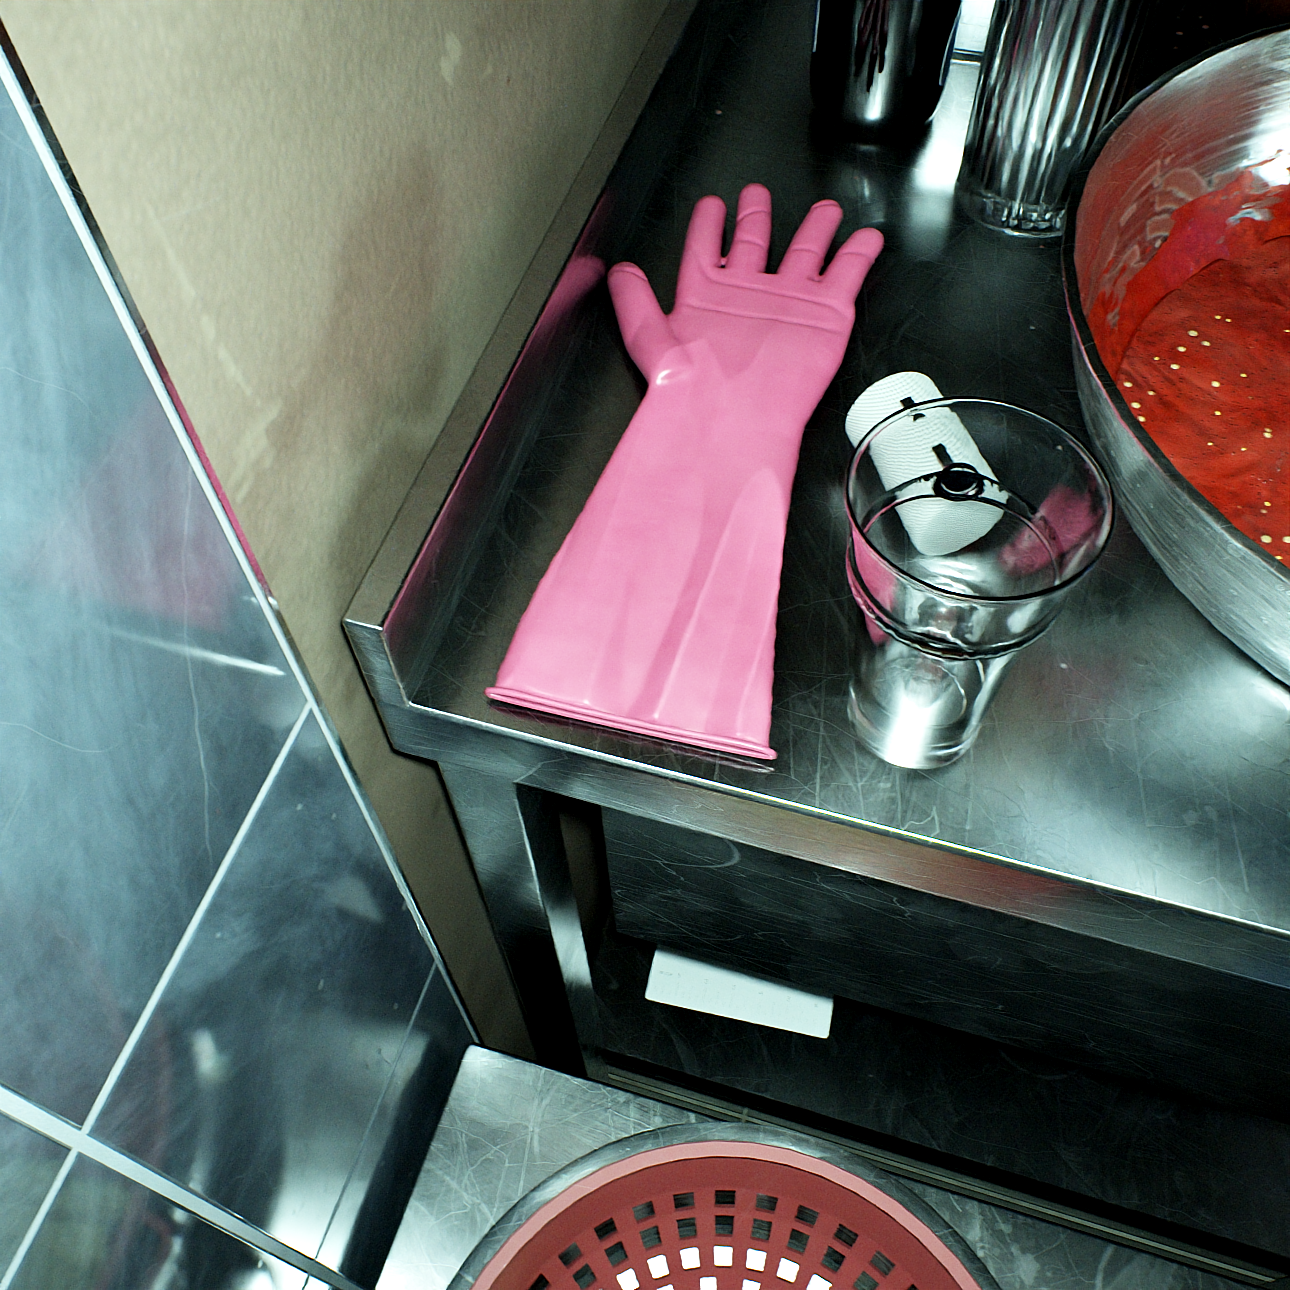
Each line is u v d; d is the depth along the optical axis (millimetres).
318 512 493
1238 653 538
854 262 661
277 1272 618
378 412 524
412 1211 766
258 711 462
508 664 532
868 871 528
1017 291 668
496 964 947
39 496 320
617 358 648
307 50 409
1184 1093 784
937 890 523
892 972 765
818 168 731
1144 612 551
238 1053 514
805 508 589
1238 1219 1023
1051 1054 798
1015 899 509
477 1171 778
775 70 787
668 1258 704
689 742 518
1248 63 565
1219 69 559
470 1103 801
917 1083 1090
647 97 673
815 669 539
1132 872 484
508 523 589
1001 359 640
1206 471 537
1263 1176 1041
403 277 517
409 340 537
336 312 469
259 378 427
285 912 527
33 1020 371
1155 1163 1049
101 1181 431
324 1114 630
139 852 405
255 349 421
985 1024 790
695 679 525
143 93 337
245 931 494
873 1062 1101
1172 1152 1053
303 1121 604
